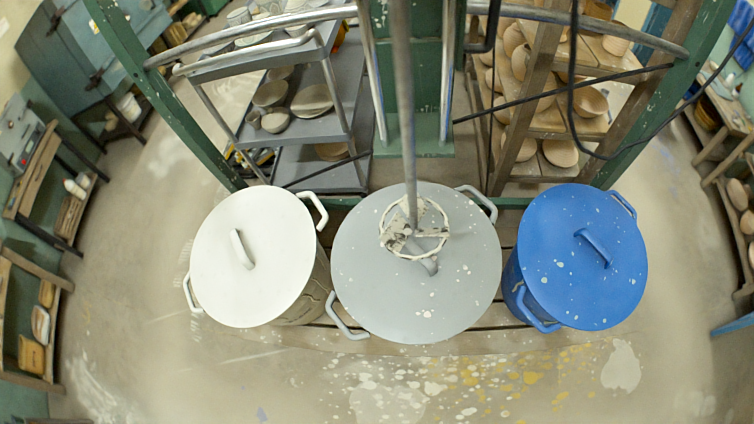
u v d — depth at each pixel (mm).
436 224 687
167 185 1584
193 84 716
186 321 1180
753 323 625
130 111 1648
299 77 1171
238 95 1920
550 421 919
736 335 879
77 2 671
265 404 1011
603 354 1019
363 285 634
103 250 1388
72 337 1072
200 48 447
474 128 1507
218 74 698
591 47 661
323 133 1001
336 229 1107
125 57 400
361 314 608
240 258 633
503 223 1338
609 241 635
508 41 982
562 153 1074
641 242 632
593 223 661
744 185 1091
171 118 598
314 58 687
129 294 1243
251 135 1030
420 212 511
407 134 300
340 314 962
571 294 590
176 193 1546
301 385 1054
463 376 1045
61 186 1398
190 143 696
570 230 657
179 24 2271
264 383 1055
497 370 1044
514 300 810
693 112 1459
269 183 1272
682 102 1356
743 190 1068
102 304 1206
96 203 1594
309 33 589
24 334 751
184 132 652
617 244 630
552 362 1037
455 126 1620
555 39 542
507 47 1011
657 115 538
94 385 940
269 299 628
